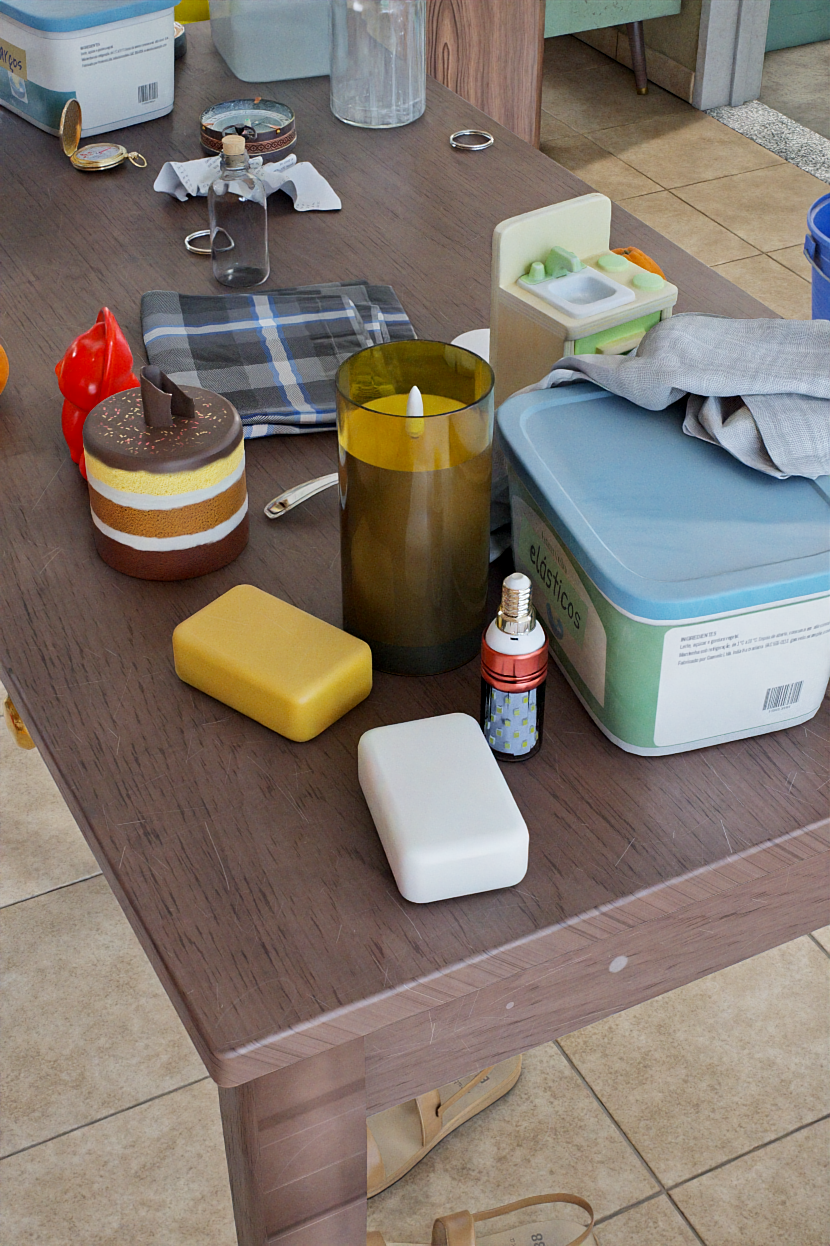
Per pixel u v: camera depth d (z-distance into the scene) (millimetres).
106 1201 1573
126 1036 1720
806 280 2997
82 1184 1587
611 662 833
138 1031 1724
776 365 896
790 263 3044
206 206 1363
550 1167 1599
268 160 1433
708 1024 1728
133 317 1219
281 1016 732
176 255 1296
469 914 776
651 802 833
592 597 831
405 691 898
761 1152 1610
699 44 3537
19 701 902
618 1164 1601
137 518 951
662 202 3245
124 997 1758
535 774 848
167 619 947
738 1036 1716
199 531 961
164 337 1174
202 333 1183
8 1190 1582
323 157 1437
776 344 928
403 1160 1588
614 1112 1646
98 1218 1559
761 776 847
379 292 1239
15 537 1009
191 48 1639
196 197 1377
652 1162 1602
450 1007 834
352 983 745
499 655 817
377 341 1177
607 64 3809
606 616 821
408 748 816
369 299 1230
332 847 810
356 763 855
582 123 3545
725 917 899
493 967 765
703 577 798
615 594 795
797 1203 1568
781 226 3162
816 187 3295
